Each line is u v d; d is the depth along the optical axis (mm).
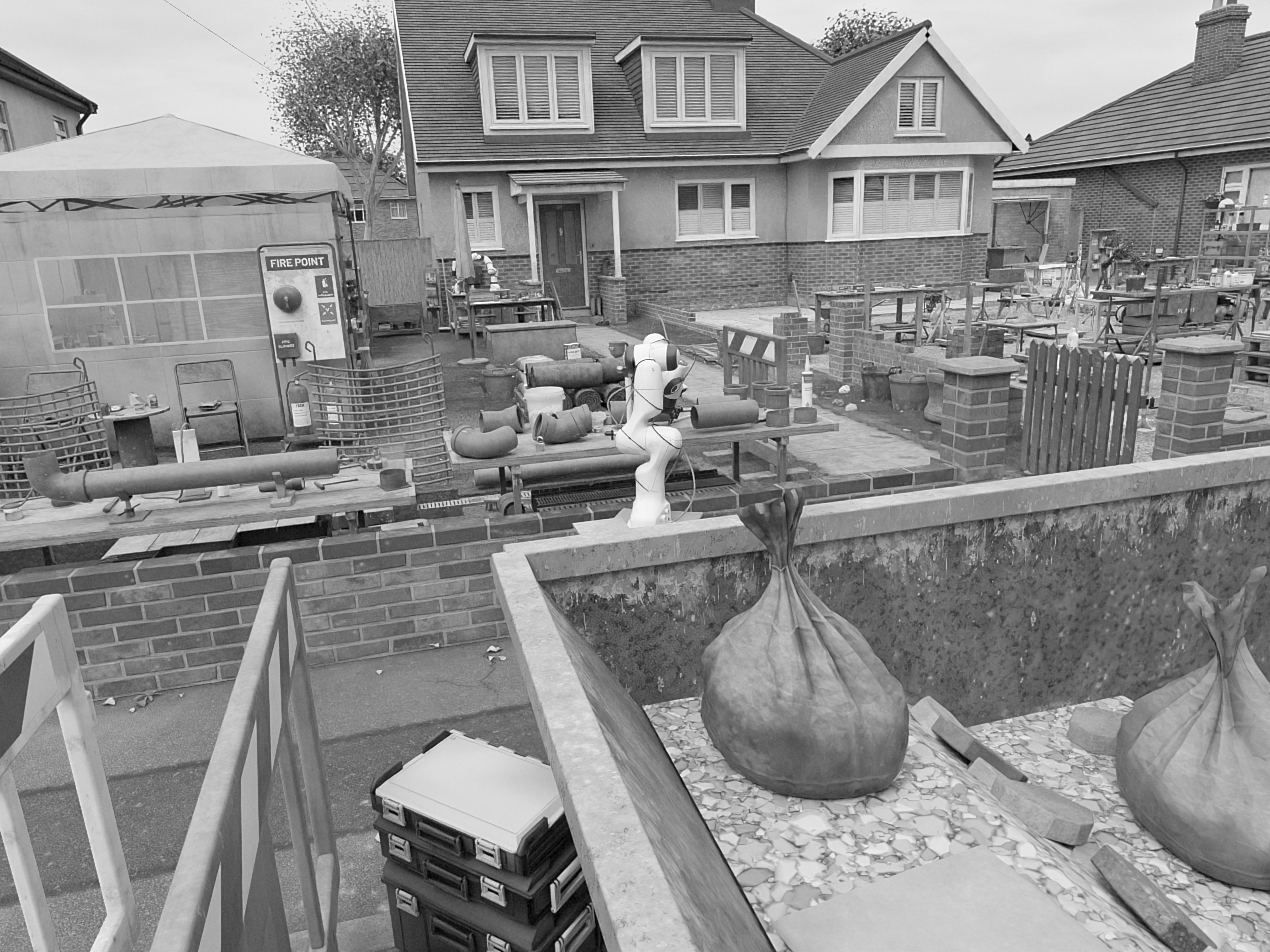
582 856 1002
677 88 17174
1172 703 1883
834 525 2039
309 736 2030
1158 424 4585
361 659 3621
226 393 7540
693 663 2053
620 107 17556
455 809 1551
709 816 1647
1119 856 1537
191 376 7115
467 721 3121
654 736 1908
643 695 2039
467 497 5929
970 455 4088
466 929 1594
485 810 1545
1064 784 2071
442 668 3518
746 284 18207
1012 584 2244
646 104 17089
